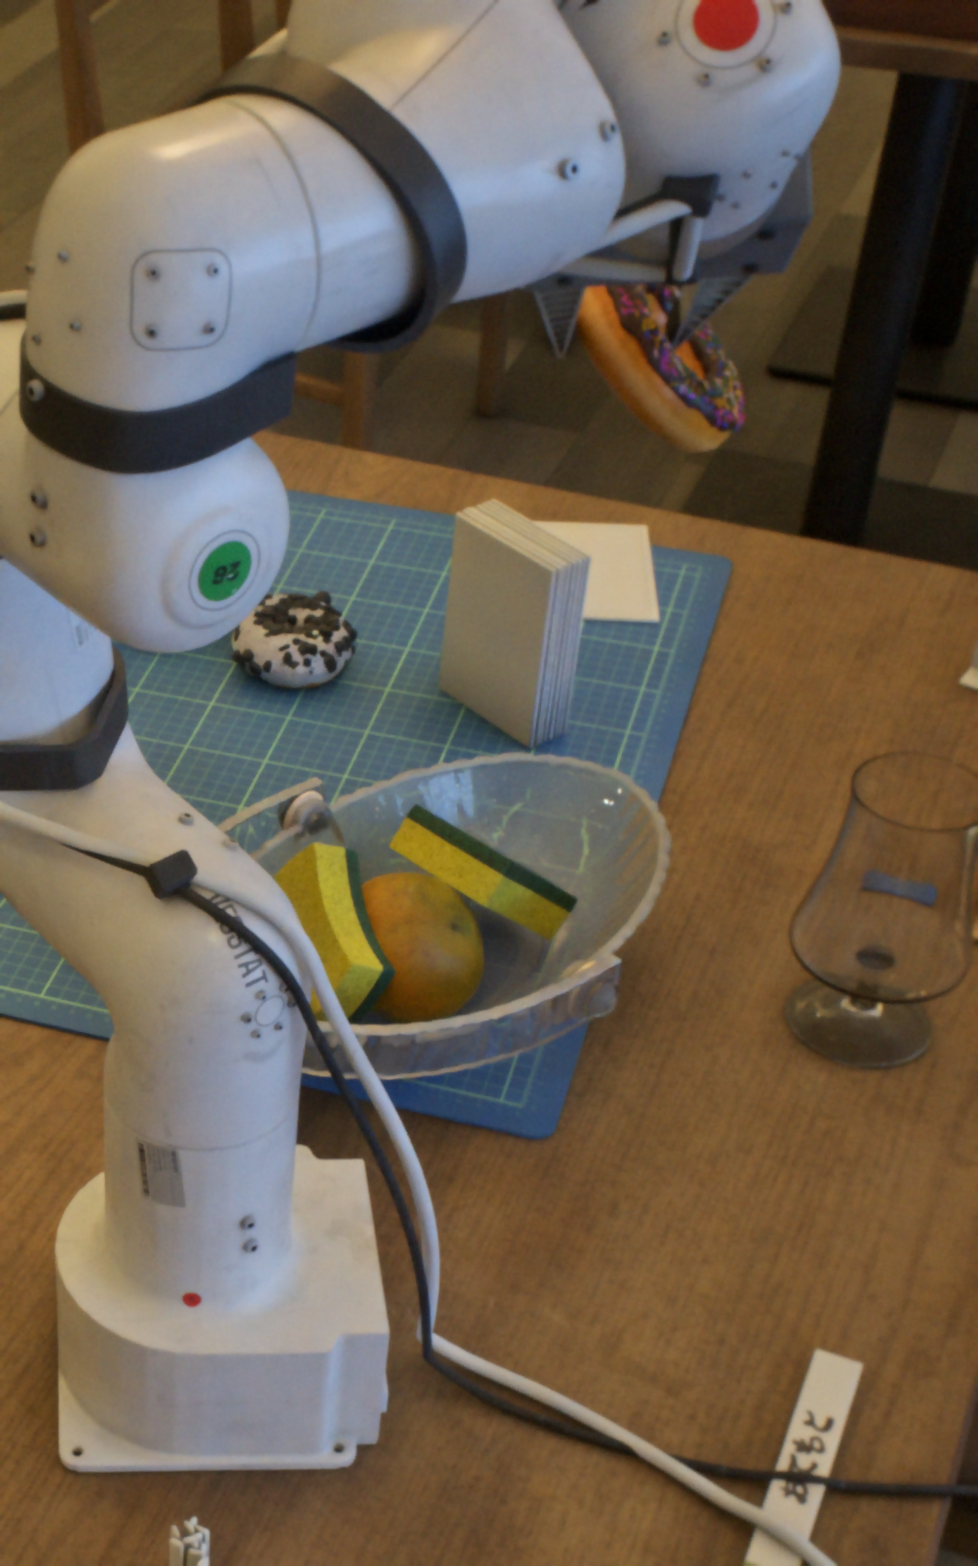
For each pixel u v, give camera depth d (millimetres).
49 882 911
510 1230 1114
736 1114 1168
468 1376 1048
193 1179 928
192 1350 967
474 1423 1027
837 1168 1137
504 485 1659
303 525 1623
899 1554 967
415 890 1176
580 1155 1150
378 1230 1117
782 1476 991
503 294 3131
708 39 738
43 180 3968
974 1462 1343
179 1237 952
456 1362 1046
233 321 680
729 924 1280
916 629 1497
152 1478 1012
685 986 1243
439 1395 1040
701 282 941
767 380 3309
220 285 671
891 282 2676
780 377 3315
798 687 1452
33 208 3878
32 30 4540
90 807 910
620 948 1268
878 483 3040
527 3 717
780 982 1242
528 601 1355
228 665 1492
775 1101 1174
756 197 794
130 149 670
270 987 866
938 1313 1065
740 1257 1095
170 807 910
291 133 680
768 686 1454
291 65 694
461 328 3474
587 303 1011
